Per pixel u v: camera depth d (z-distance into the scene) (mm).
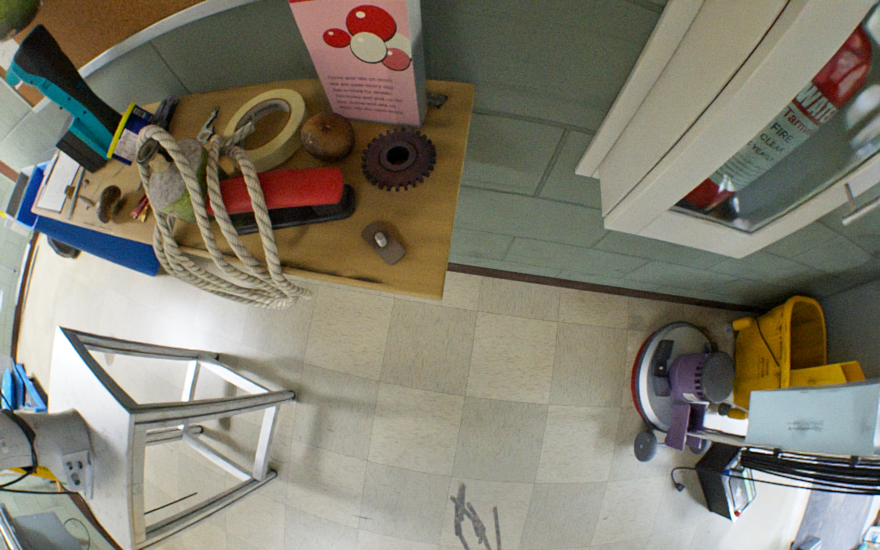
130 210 308
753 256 578
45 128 368
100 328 1083
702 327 1070
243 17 251
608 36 238
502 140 440
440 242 284
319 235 288
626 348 1063
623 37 233
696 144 209
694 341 971
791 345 794
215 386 1029
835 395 245
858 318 459
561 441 970
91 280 1171
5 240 862
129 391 991
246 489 717
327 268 278
